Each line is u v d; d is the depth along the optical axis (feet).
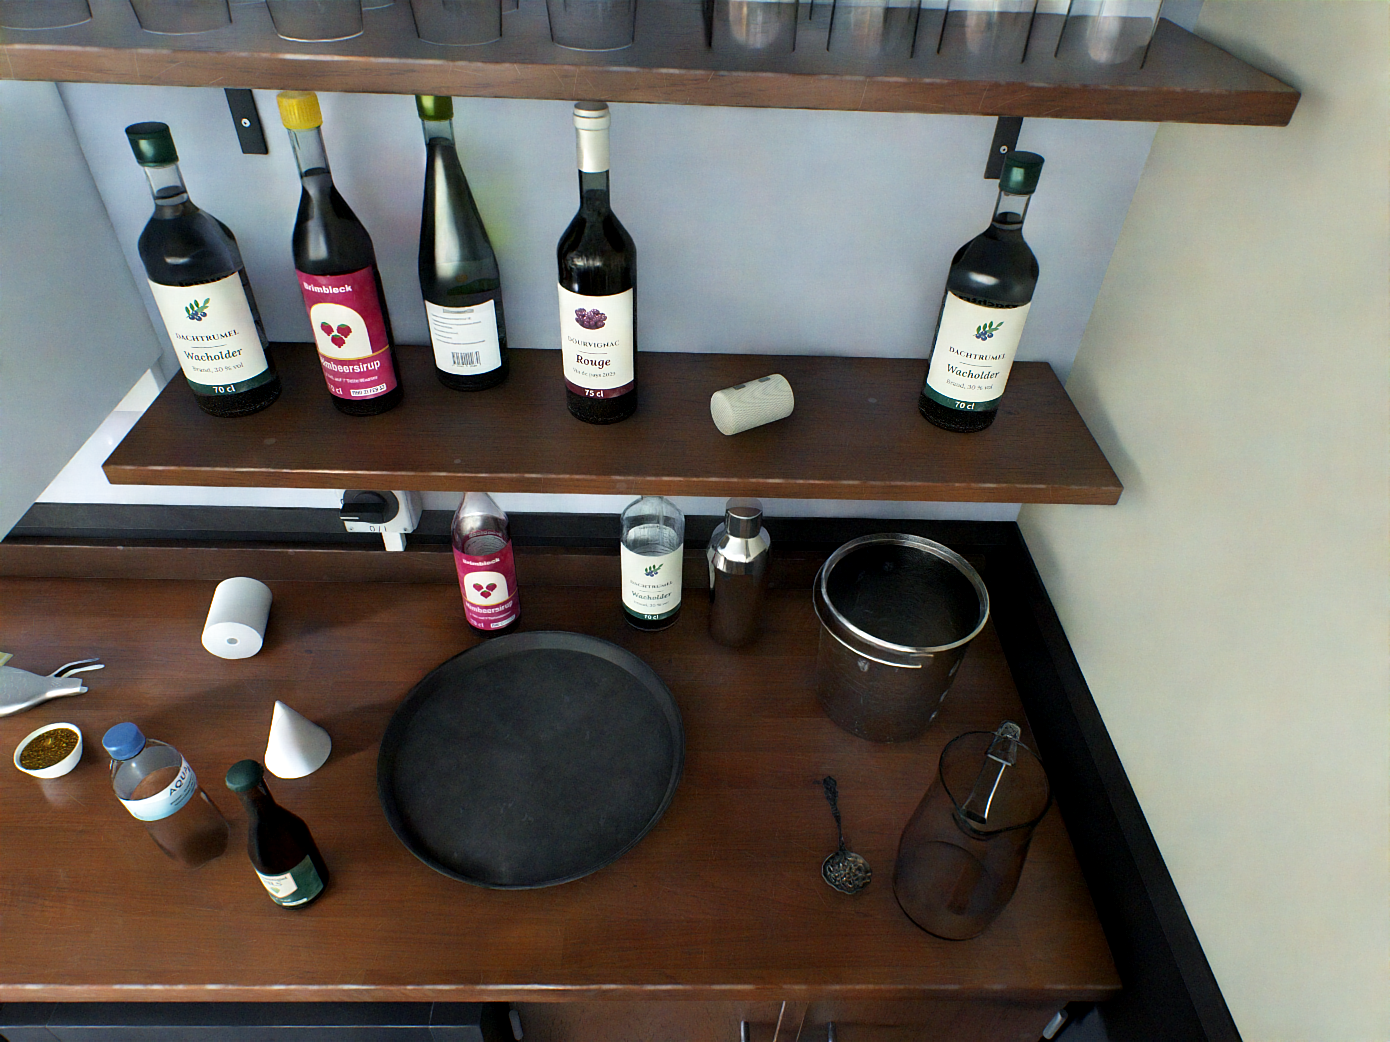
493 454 2.853
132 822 3.151
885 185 2.990
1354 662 2.020
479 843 3.126
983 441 3.014
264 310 3.256
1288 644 2.235
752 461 2.878
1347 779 2.034
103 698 3.546
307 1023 2.844
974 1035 3.276
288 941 2.862
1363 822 1.986
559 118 2.835
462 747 3.421
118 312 3.080
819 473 2.844
